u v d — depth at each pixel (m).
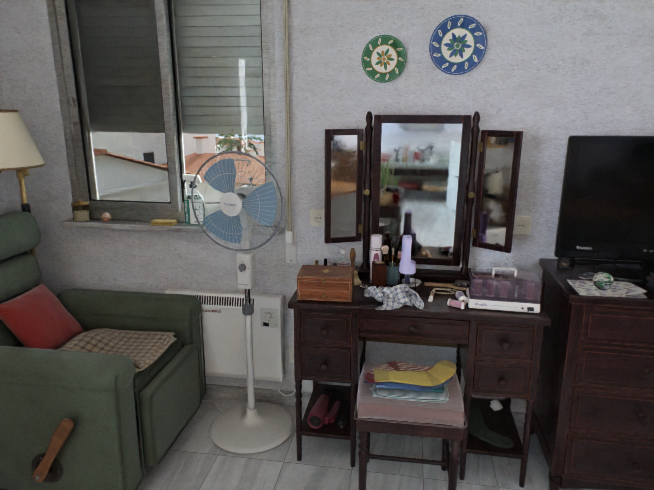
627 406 1.951
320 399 2.381
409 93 2.251
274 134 2.393
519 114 2.202
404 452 2.359
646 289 1.931
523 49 2.139
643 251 2.023
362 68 2.256
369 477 2.201
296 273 2.545
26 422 1.930
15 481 2.008
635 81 2.105
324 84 2.298
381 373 1.960
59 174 2.613
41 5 2.413
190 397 2.380
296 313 2.112
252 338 2.410
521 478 2.144
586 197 2.007
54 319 2.297
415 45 2.199
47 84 2.504
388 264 2.283
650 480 2.009
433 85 2.227
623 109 2.137
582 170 1.985
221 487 2.144
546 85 2.159
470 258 2.389
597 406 1.969
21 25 2.451
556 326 2.095
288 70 2.276
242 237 2.267
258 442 2.375
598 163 1.971
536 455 2.350
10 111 2.060
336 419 2.342
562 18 2.090
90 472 1.942
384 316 2.066
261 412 2.581
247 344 2.403
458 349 2.447
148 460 2.071
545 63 2.139
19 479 2.003
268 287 2.587
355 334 2.094
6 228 2.257
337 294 2.077
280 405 2.718
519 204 2.294
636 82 2.106
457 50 2.171
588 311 1.891
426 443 2.422
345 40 2.238
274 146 2.407
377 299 2.077
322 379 2.169
